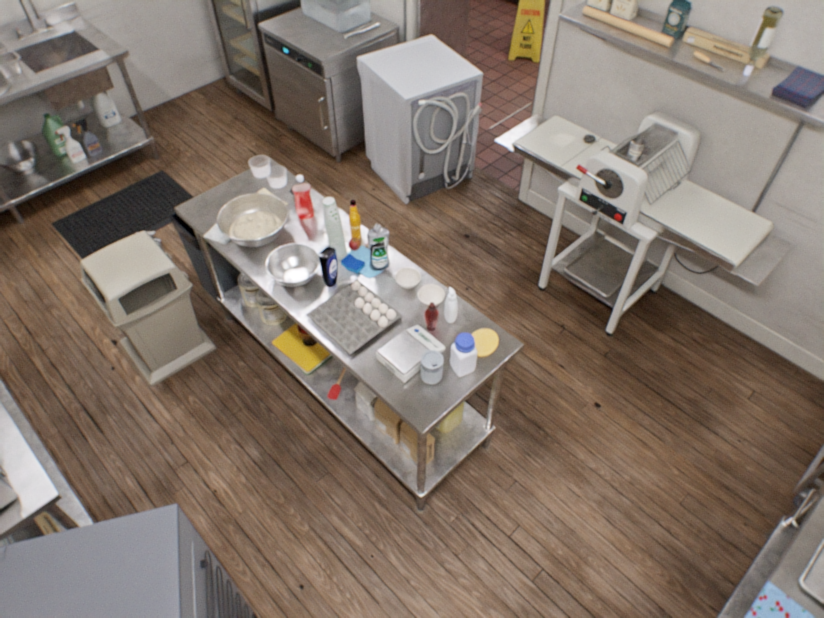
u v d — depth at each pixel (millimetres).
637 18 3204
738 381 3598
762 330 3719
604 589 2861
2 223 4498
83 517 2883
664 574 2903
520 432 3387
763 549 2780
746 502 3128
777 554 2766
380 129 4470
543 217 4525
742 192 3353
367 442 3129
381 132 4477
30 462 2294
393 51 4352
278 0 4681
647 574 2903
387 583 2880
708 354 3724
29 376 3633
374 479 3213
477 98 4289
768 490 3169
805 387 3570
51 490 2223
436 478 3003
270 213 3126
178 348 3601
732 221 3157
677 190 3318
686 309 3953
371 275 2900
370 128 4616
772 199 3252
